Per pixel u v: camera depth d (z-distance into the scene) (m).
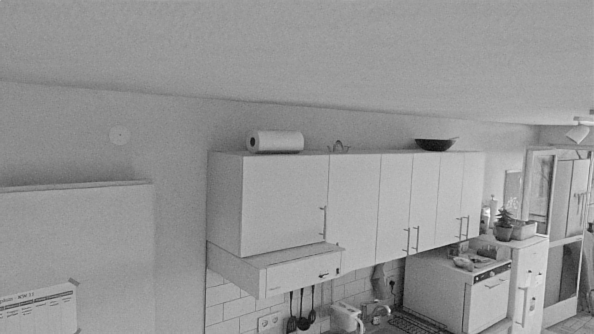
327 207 1.997
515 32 0.484
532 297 3.081
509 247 2.902
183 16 0.463
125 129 1.673
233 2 0.403
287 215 1.840
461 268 2.608
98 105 1.604
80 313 1.507
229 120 1.976
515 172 4.059
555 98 1.290
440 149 2.740
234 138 2.004
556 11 0.400
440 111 2.263
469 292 2.519
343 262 1.894
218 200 1.846
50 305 1.441
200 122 1.882
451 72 0.812
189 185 1.879
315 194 1.937
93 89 1.587
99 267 1.531
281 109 2.168
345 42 0.567
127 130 1.678
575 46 0.550
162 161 1.787
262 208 1.748
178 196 1.850
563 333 4.577
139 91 1.609
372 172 2.185
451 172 2.692
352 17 0.441
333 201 2.019
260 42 0.587
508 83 0.955
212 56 0.723
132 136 1.696
